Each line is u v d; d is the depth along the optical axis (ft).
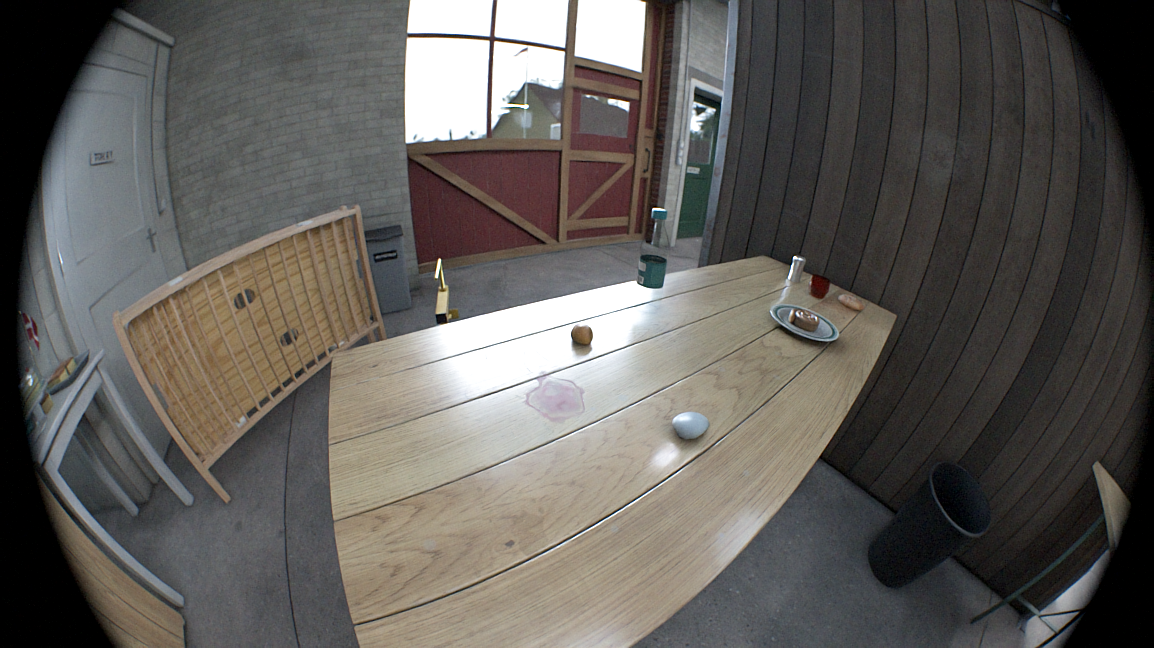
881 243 2.811
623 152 11.394
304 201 5.636
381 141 6.136
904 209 2.462
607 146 10.907
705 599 2.501
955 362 2.244
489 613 0.683
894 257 2.715
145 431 1.935
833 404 1.512
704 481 1.132
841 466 3.711
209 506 2.159
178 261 3.696
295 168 5.161
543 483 1.104
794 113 3.179
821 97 2.801
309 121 4.864
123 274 1.739
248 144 4.137
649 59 9.778
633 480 1.136
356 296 5.057
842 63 2.382
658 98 10.846
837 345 2.087
